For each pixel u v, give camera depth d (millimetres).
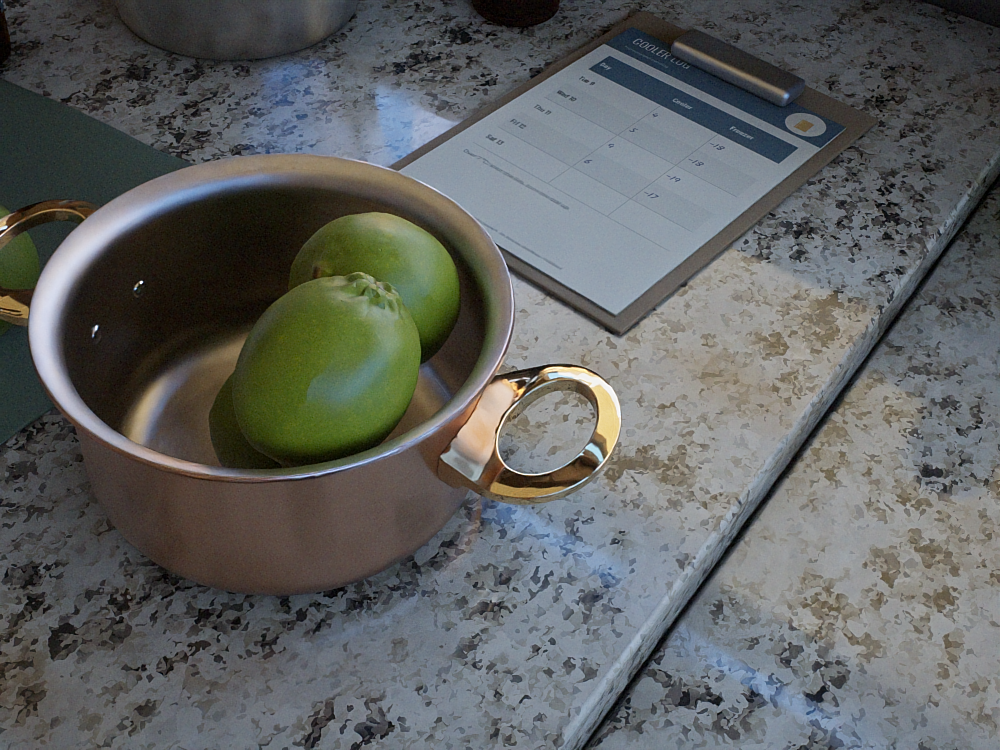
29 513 517
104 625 483
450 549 515
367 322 428
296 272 480
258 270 566
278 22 735
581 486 447
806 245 658
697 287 631
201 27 730
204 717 458
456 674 475
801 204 681
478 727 461
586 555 516
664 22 797
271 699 465
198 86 731
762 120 726
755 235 661
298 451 434
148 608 489
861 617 531
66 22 771
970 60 789
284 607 492
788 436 568
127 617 486
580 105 728
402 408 445
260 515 442
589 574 509
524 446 554
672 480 545
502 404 475
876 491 579
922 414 613
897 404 617
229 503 438
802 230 666
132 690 465
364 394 427
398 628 488
